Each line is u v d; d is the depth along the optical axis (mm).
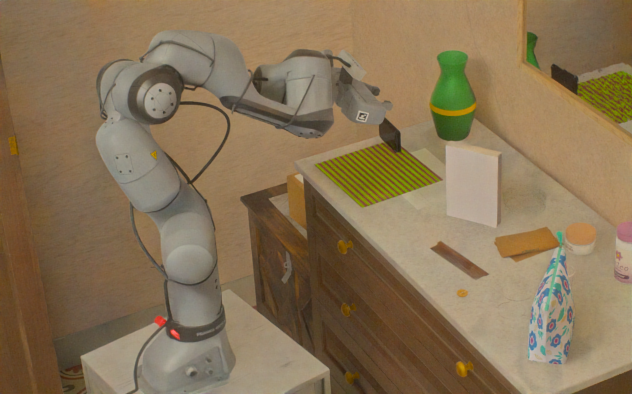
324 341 3976
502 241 3358
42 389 3680
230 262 4679
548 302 2923
